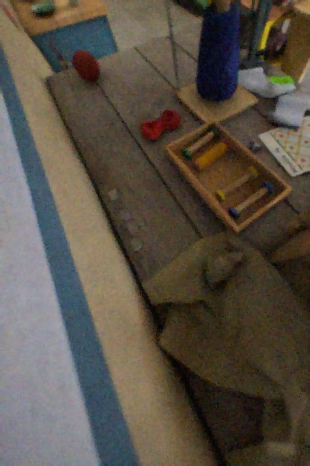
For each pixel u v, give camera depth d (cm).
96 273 20.4
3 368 8.3
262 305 26.7
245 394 23.5
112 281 22.8
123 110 48.3
